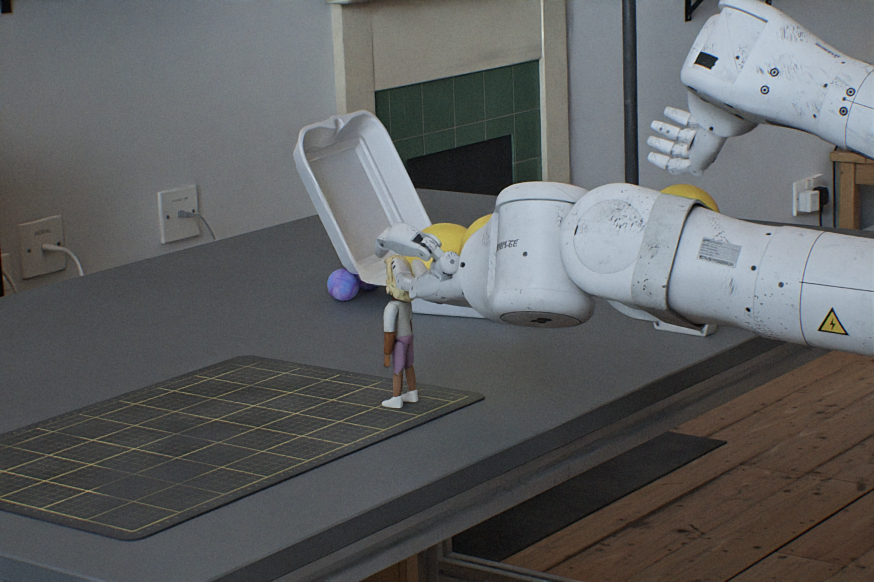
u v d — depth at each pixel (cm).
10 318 221.7
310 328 212.0
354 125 229.5
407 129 381.4
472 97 396.8
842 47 526.3
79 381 194.6
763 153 497.8
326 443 171.0
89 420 180.5
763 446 418.8
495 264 152.2
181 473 164.4
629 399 183.9
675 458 411.6
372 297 225.1
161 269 244.0
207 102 339.1
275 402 184.0
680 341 201.0
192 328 214.0
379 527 156.1
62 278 317.2
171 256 251.4
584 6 427.4
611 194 144.2
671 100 460.0
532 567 355.4
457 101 393.0
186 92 334.9
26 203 309.7
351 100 365.4
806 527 370.3
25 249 309.3
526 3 406.8
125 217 326.7
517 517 380.1
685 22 461.4
